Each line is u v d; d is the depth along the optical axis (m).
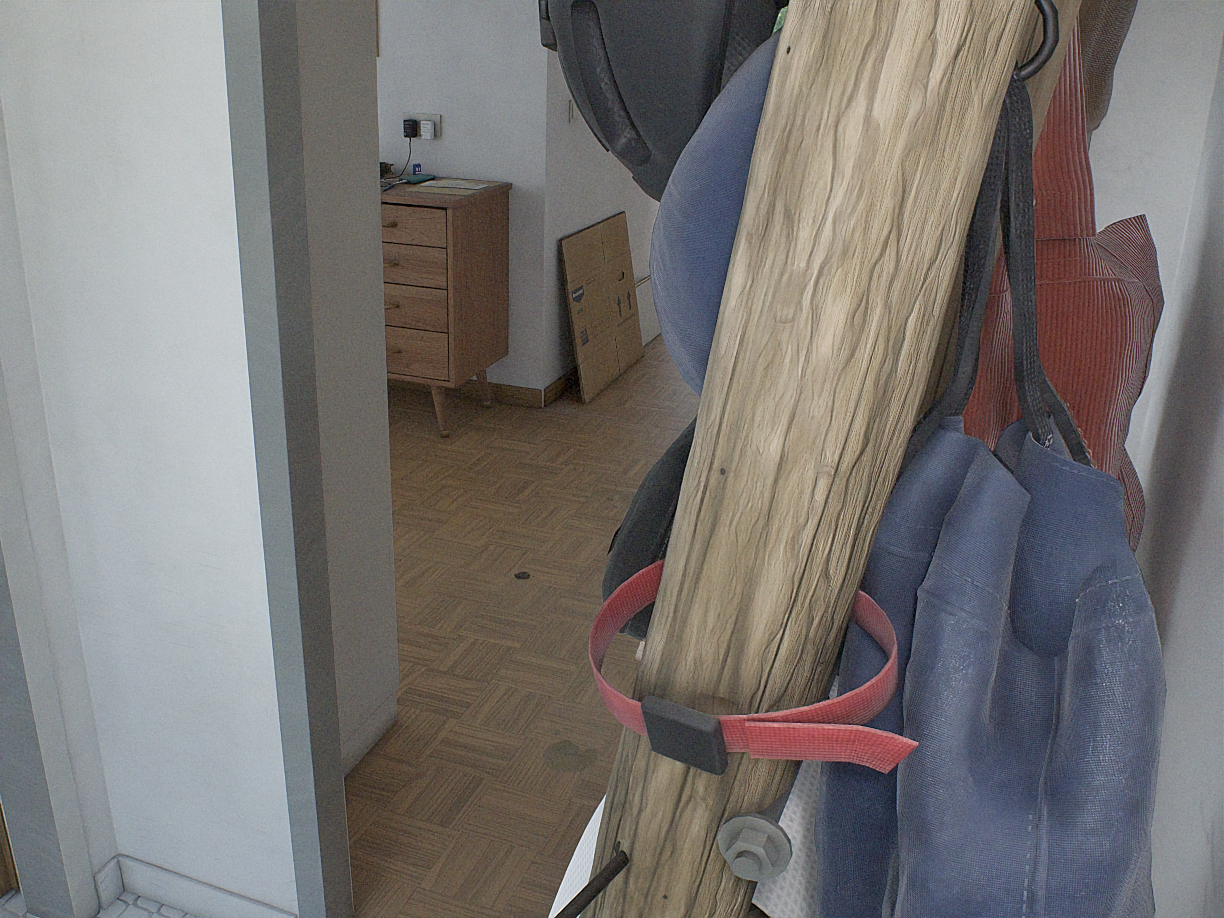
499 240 4.044
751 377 0.362
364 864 2.010
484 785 2.231
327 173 1.862
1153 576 0.930
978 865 0.364
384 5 3.997
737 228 0.373
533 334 4.235
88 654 1.756
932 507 0.424
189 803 1.793
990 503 0.396
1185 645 0.762
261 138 1.330
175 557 1.617
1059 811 0.361
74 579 1.708
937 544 0.408
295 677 1.607
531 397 4.315
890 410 0.361
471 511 3.434
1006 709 0.393
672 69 0.439
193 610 1.641
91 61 1.383
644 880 0.442
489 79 3.958
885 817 0.462
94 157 1.430
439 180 4.023
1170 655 0.807
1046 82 0.682
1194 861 0.635
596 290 4.498
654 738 0.406
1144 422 1.104
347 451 2.062
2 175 1.473
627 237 4.841
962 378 0.402
